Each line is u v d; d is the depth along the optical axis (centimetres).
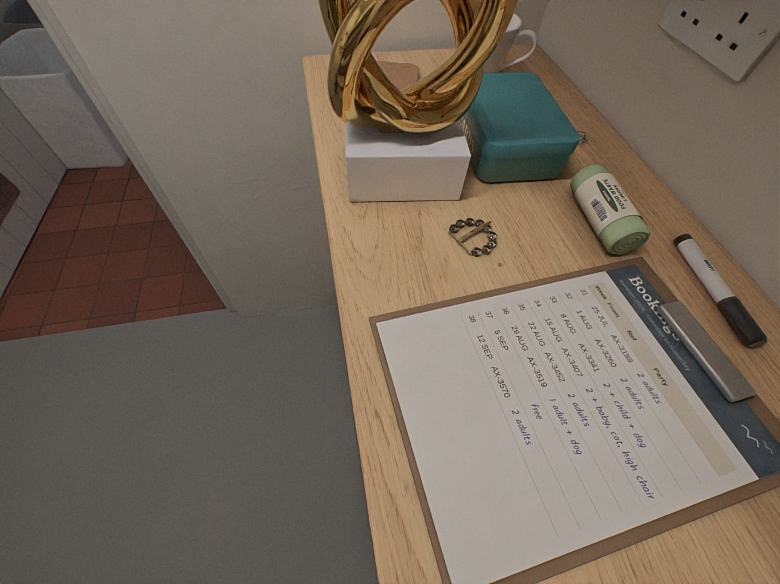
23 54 161.0
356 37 31.1
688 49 44.7
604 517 26.9
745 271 41.4
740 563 26.0
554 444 29.6
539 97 49.3
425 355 33.4
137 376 120.0
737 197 41.7
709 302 38.7
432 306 36.6
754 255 40.9
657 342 35.2
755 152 39.4
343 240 41.3
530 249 41.7
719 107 42.2
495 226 43.5
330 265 119.1
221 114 72.5
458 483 27.7
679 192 48.4
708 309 38.2
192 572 92.7
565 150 44.4
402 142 41.0
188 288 139.7
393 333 34.5
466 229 43.0
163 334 128.7
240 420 113.7
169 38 60.7
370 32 31.1
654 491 28.0
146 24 58.6
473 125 46.8
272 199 92.3
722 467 29.2
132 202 163.5
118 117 71.9
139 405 114.9
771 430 31.1
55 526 96.8
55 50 168.3
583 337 35.2
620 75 54.8
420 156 39.9
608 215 40.1
